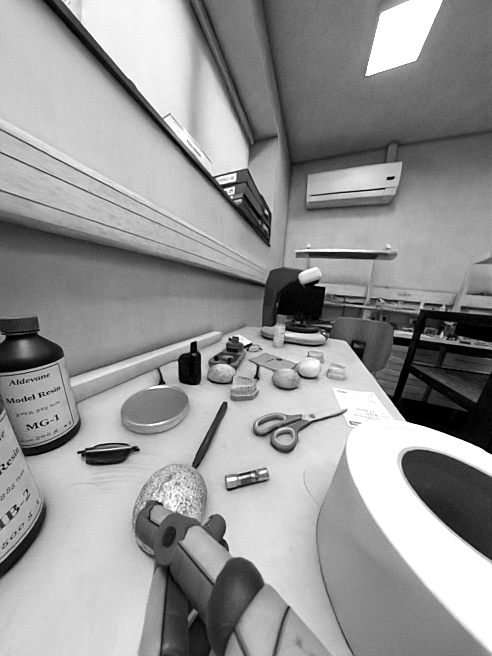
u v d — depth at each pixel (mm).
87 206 254
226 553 59
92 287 332
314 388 420
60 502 148
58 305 284
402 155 1405
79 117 253
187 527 67
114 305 381
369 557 80
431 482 125
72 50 224
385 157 1461
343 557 97
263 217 1135
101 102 274
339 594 96
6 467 104
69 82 231
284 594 107
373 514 82
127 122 320
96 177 255
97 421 259
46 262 258
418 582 60
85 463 190
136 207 329
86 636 84
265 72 859
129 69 460
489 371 1048
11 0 167
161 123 378
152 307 485
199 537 63
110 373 349
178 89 628
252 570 52
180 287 577
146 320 473
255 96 975
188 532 65
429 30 707
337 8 699
